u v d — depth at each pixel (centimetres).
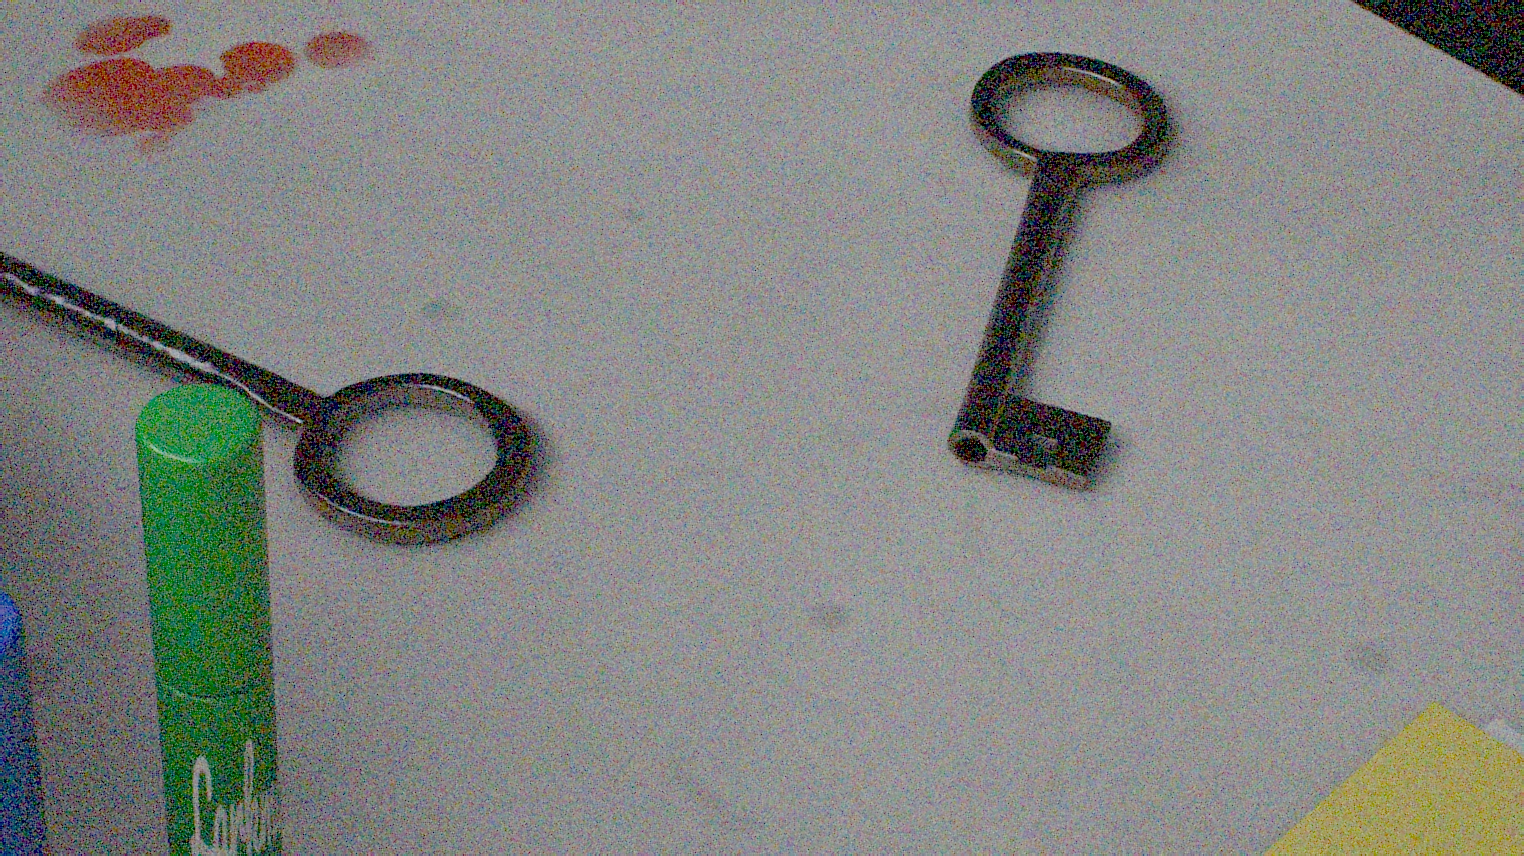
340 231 68.6
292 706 58.1
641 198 70.2
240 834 47.2
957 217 70.4
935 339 67.1
